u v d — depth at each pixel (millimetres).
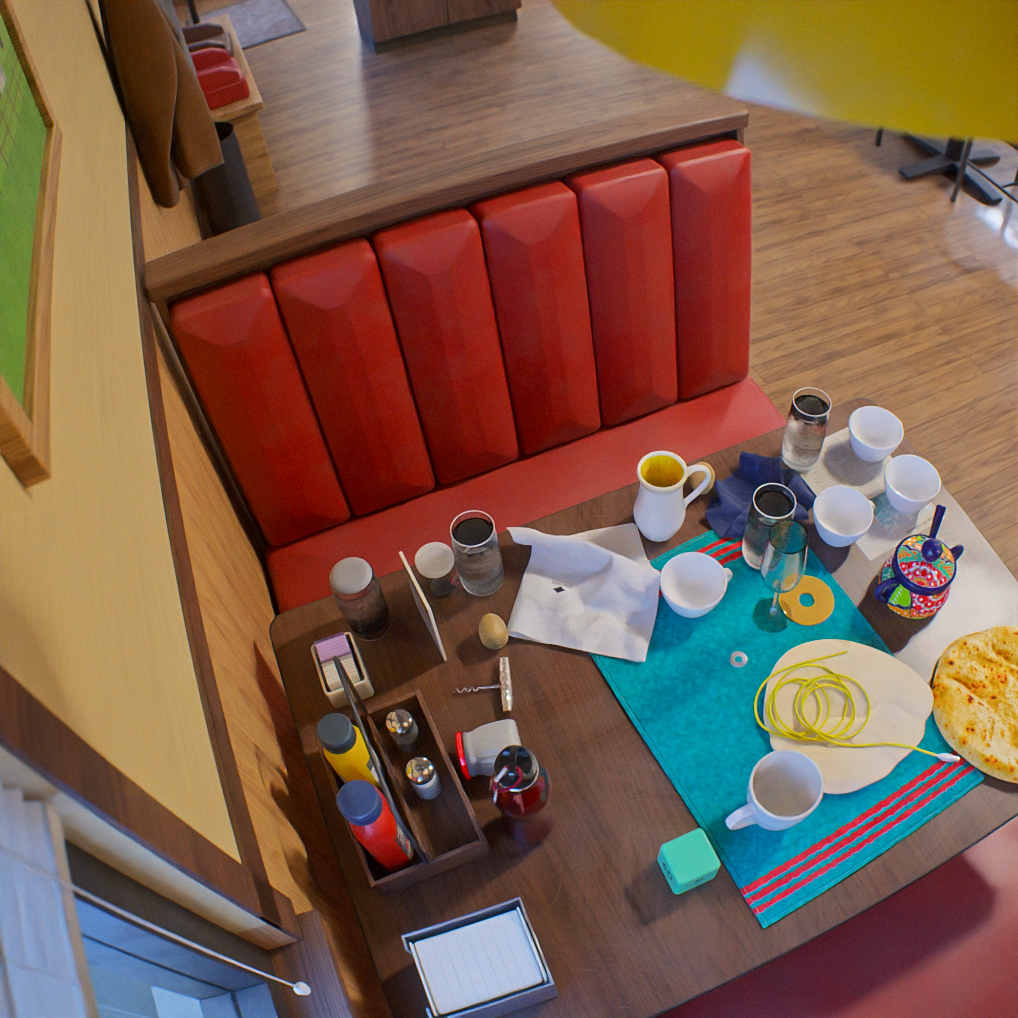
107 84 1665
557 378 1765
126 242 1410
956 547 1221
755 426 1889
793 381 2574
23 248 729
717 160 1577
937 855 1023
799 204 3126
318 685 1277
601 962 999
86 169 1206
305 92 4072
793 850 1056
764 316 2757
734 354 1895
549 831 1081
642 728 1188
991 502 2239
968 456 2343
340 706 1247
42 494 639
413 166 3491
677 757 1157
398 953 1027
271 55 4453
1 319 619
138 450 1042
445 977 886
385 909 1065
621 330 1747
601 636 1273
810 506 1364
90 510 758
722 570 1259
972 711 1114
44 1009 352
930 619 1241
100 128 1434
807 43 292
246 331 1461
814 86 297
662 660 1249
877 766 1095
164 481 1107
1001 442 2361
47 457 611
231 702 1056
